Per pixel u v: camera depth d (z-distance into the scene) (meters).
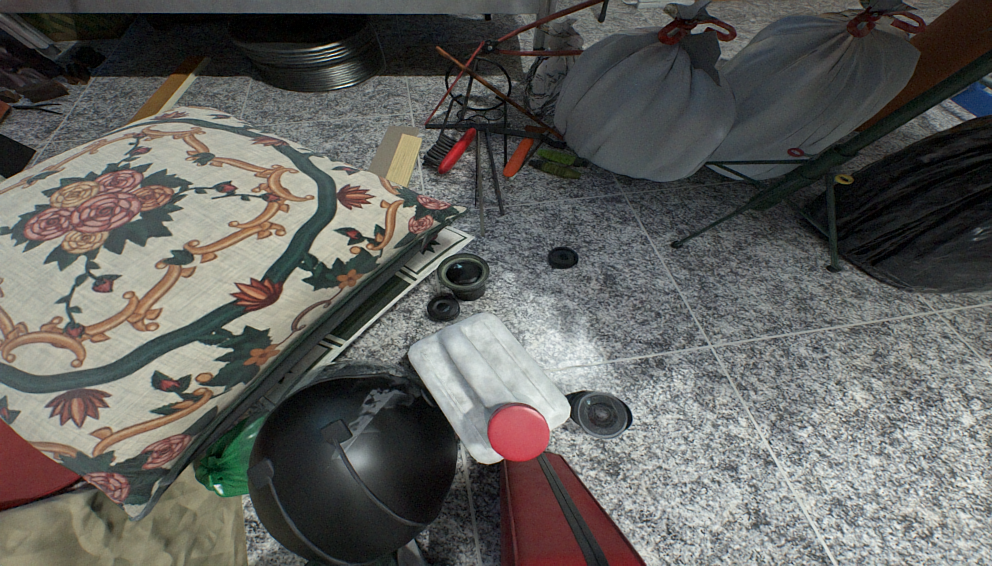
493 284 0.592
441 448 0.337
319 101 0.866
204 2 0.674
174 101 0.853
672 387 0.504
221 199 0.289
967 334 0.554
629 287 0.592
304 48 0.773
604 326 0.553
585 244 0.639
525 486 0.307
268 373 0.302
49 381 0.230
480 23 1.100
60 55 0.967
